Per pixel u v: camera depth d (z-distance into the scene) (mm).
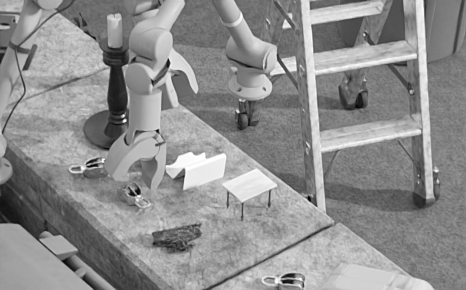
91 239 2527
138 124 2470
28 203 2787
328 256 2420
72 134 2746
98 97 2874
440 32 4762
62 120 2791
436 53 4820
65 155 2680
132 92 2457
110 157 2514
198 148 2714
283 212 2532
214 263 2397
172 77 2626
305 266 2394
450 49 4859
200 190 2589
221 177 2629
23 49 2472
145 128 2472
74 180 2606
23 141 2718
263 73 2843
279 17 3942
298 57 3816
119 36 2601
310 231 2495
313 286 2346
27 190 2757
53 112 2817
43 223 2739
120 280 2523
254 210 2536
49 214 2701
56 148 2700
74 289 2207
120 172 2482
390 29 4737
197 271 2375
